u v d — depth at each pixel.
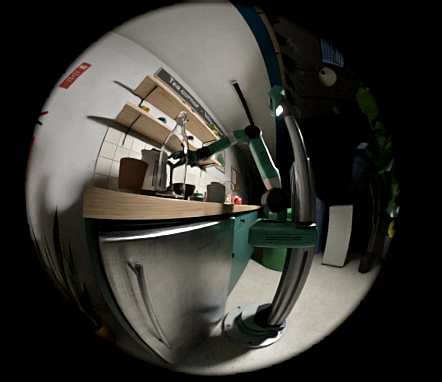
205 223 0.327
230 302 0.630
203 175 1.366
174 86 0.868
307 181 0.304
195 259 0.260
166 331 0.105
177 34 0.306
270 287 0.762
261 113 1.530
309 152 6.467
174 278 0.189
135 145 0.625
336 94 1.407
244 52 0.553
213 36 0.377
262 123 1.780
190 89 1.134
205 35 0.362
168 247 0.192
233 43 0.453
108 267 0.085
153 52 0.475
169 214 0.204
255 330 0.235
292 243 0.292
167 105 0.736
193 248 0.258
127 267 0.112
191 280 0.235
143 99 0.605
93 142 0.365
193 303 0.223
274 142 2.345
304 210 0.298
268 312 0.353
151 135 0.695
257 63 0.667
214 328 0.314
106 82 0.289
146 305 0.083
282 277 0.401
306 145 6.027
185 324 0.167
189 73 0.894
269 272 1.062
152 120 0.538
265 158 0.513
